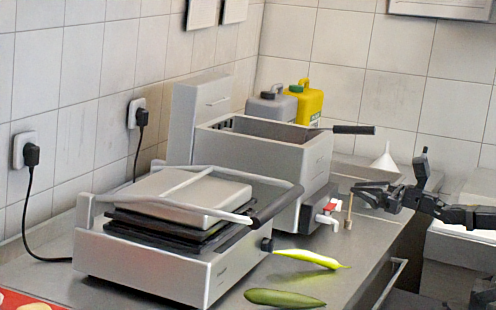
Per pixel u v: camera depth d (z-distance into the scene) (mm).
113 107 2308
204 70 2840
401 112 3066
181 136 2328
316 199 2232
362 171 2747
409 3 2977
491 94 2919
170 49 2569
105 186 2348
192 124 2306
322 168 2328
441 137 3015
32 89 1939
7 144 1889
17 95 1890
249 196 1970
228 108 2517
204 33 2782
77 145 2169
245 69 3196
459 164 3001
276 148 2199
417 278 2952
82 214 1832
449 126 2997
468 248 2335
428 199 1967
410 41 3015
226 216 1697
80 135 2173
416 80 3025
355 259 2111
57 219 2082
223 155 2275
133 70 2375
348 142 3173
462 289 2371
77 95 2124
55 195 2115
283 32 3229
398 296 2226
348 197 2622
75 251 1851
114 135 2342
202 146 2301
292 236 2235
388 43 3051
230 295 1837
